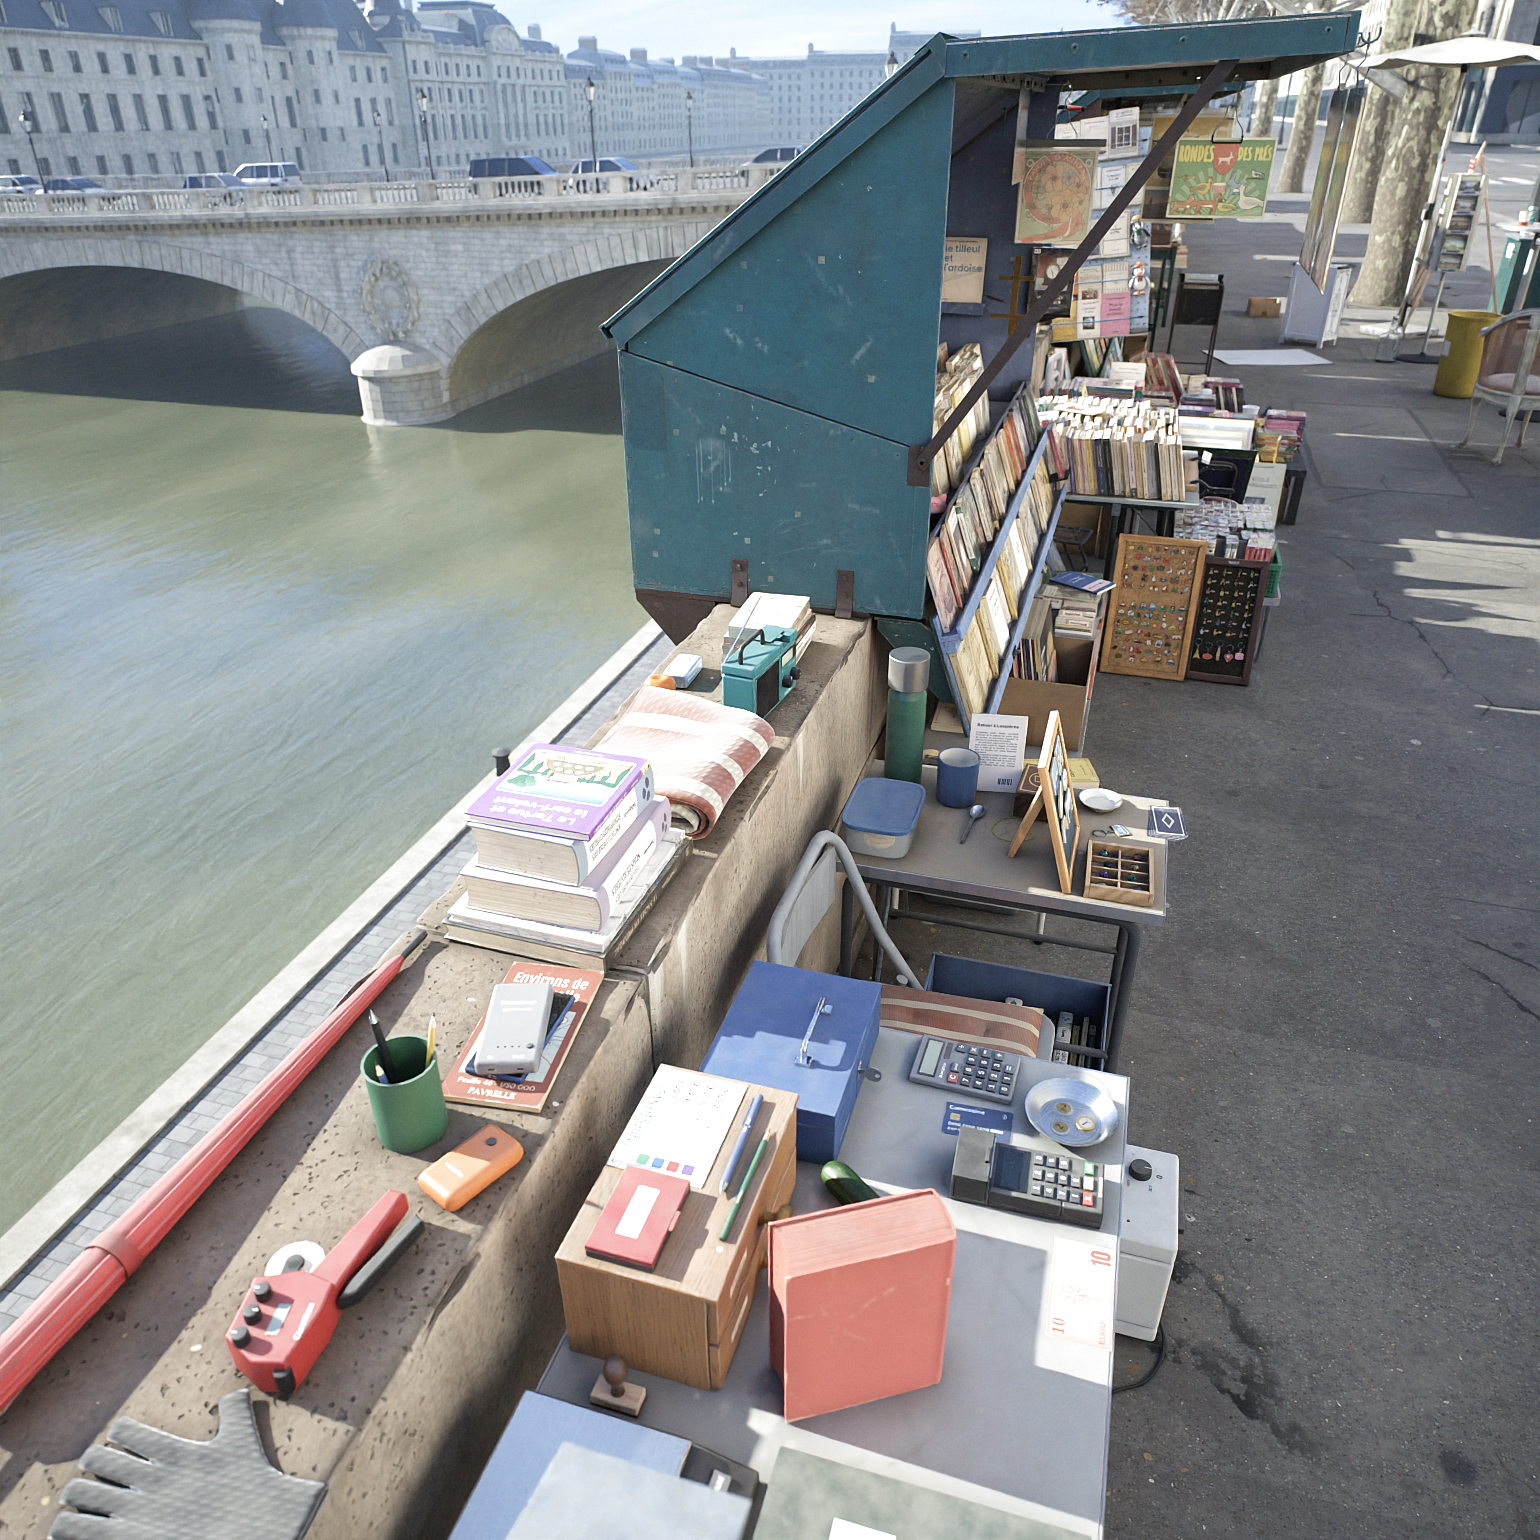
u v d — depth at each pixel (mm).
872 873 2119
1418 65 11733
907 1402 1153
